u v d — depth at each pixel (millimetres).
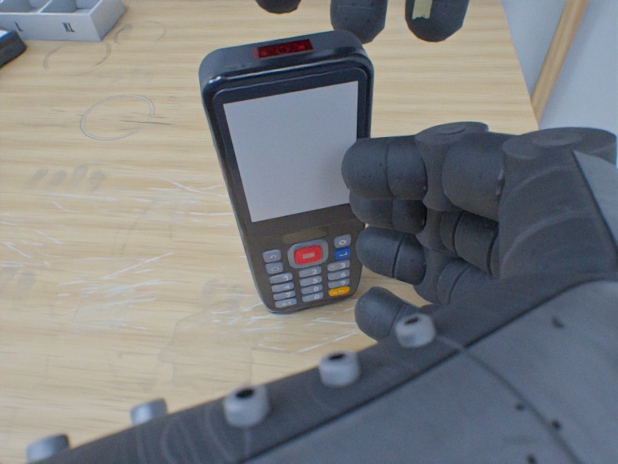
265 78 162
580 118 684
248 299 303
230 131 175
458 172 124
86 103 454
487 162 116
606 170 89
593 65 617
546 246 68
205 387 267
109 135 420
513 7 571
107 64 498
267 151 186
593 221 69
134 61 499
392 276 208
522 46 609
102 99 457
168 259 327
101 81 477
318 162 197
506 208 94
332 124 183
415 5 167
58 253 336
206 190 369
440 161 133
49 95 466
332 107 177
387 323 208
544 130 116
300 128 181
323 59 163
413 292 301
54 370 278
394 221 180
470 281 179
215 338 287
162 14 566
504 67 458
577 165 89
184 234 341
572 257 63
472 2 547
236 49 169
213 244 334
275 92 166
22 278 323
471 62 467
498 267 147
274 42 171
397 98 435
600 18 569
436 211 170
